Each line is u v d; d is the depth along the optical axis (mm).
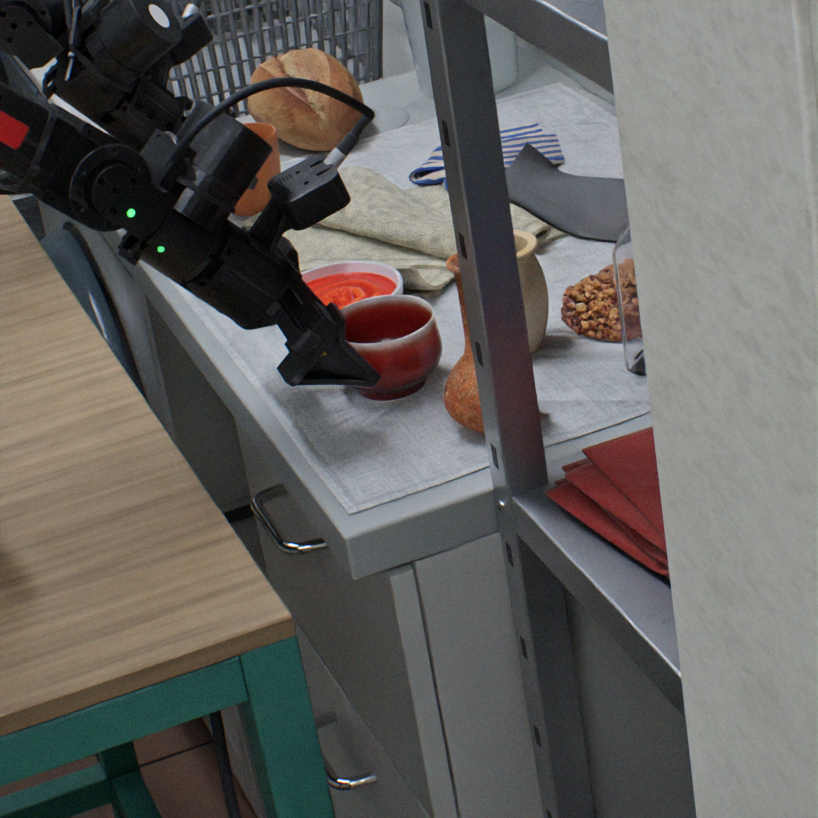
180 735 2738
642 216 707
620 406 1562
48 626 1386
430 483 1496
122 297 2361
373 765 1707
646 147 689
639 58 675
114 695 1331
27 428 1640
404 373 1585
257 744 1402
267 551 1866
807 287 611
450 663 1517
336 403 1619
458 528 1483
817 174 593
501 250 1369
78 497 1535
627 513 1347
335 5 2442
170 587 1413
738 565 712
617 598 1308
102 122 1851
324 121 2060
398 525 1462
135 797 2408
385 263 1797
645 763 1621
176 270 1505
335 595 1657
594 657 1568
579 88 2162
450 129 1333
